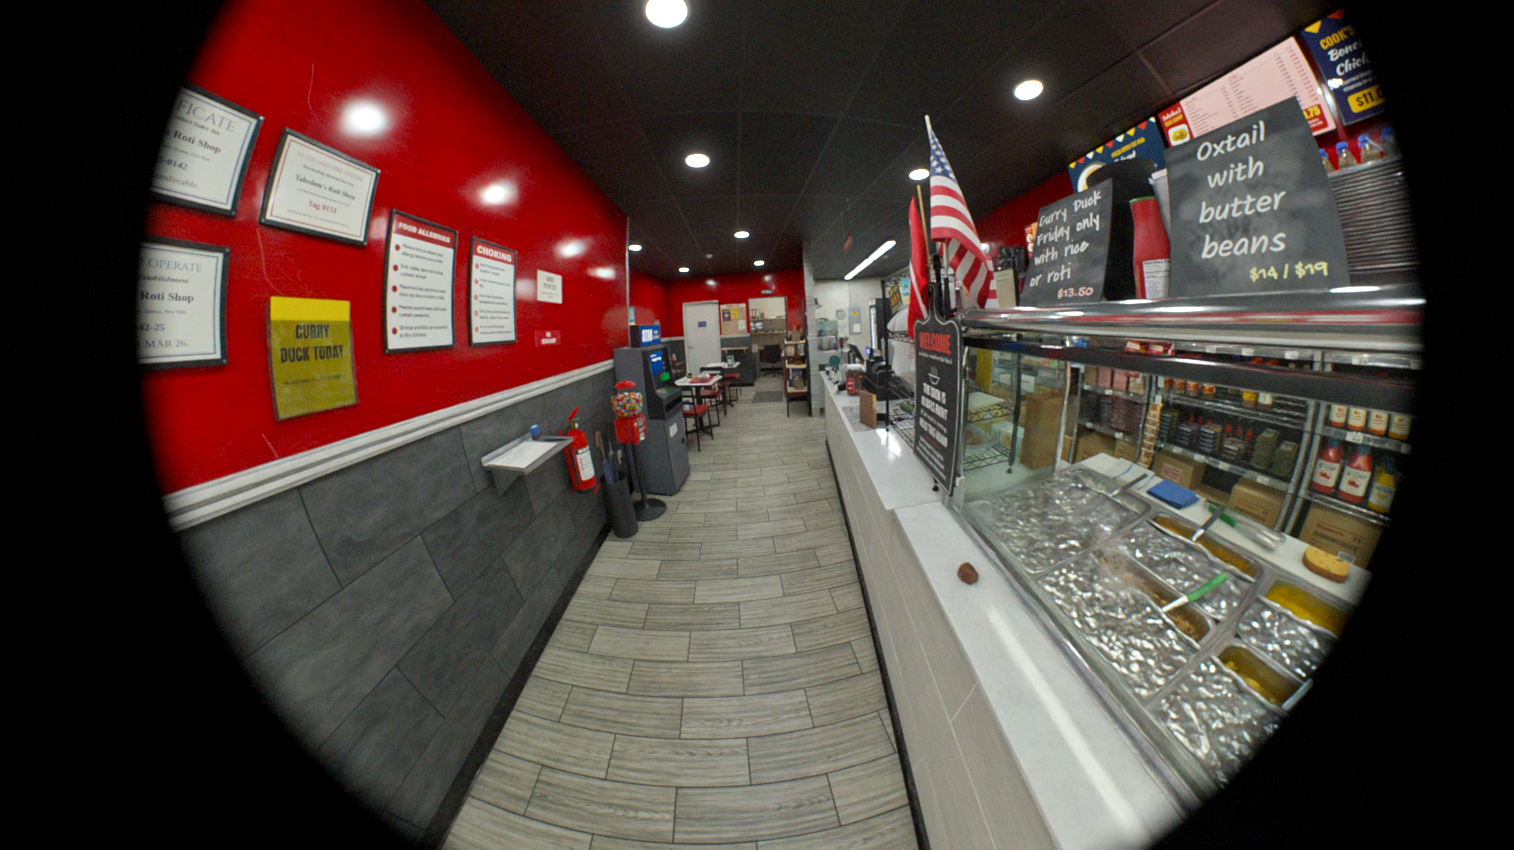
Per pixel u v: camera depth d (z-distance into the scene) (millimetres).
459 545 528
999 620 304
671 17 732
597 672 621
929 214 3200
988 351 985
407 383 500
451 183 657
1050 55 730
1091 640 173
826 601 1153
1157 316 181
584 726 363
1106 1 351
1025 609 303
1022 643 238
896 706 490
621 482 1688
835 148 1855
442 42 392
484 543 643
